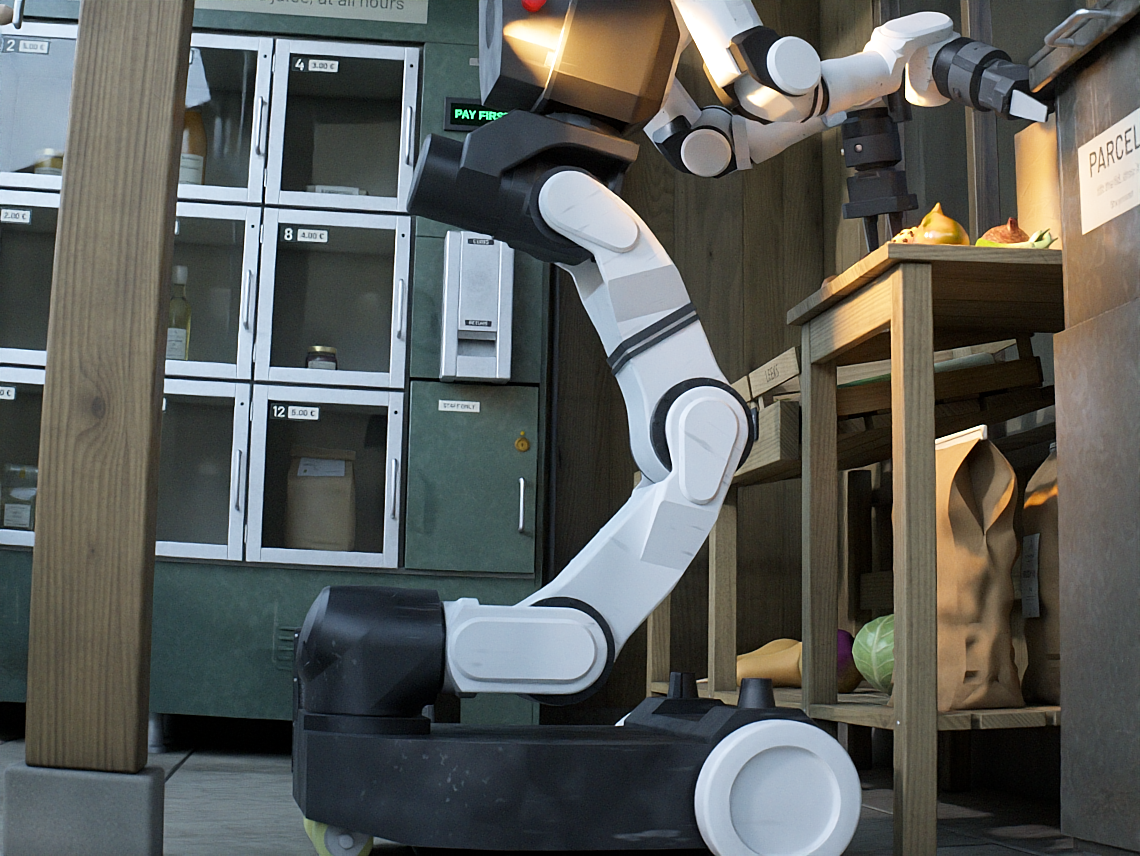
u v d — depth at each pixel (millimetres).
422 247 4046
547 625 2216
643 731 2363
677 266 4626
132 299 2028
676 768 2077
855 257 4412
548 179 2432
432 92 4157
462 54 4197
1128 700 1894
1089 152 2184
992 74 2368
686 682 2488
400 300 3960
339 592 2226
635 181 4674
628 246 2401
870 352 2777
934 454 2232
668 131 2800
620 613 2289
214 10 4120
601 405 4486
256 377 3893
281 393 3892
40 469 1952
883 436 2965
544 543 4358
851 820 2045
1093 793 1952
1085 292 2167
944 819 2719
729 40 2342
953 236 2349
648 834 2045
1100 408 2052
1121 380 2002
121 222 2052
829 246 4652
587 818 2033
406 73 4156
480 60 2608
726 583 3228
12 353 3805
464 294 3952
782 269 4674
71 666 1893
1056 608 2372
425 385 3956
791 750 2066
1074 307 2197
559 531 4374
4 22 2154
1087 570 2042
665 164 4702
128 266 2039
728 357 4580
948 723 2135
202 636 3723
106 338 2010
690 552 2323
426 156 2400
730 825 2010
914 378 2257
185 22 2160
